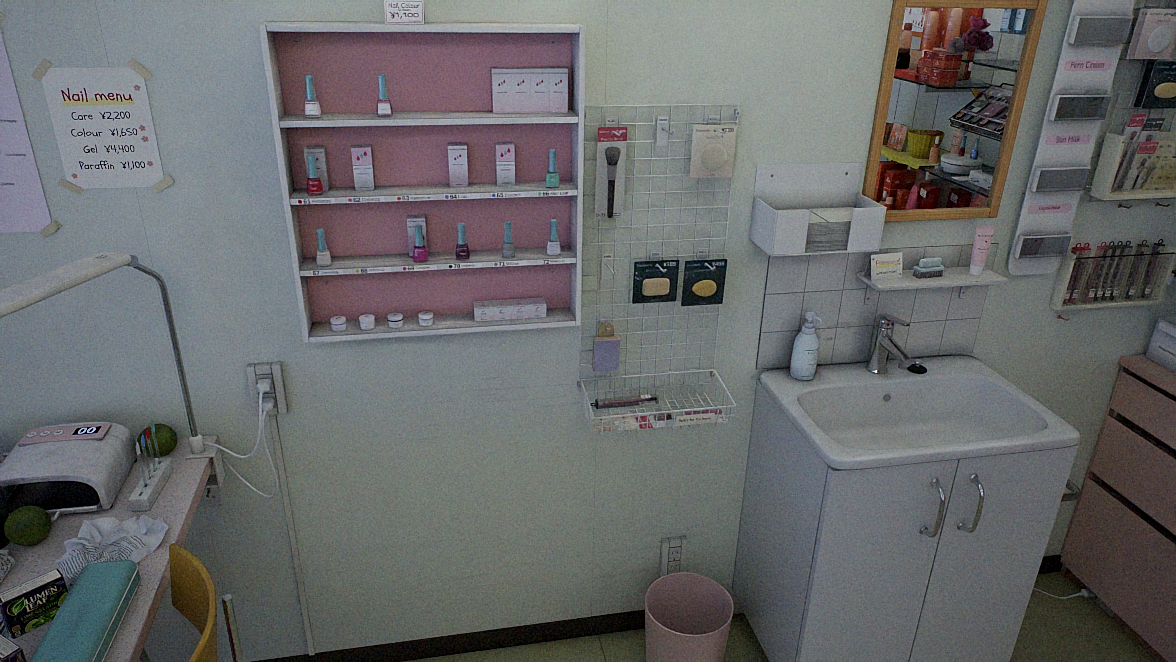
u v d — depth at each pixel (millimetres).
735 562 2277
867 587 1843
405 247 1714
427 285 1759
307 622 2067
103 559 1391
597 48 1633
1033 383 2228
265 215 1639
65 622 1224
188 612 1393
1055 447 1761
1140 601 2249
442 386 1876
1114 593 2335
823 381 1974
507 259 1696
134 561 1417
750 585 2175
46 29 1433
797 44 1709
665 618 2161
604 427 1847
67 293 1626
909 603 1893
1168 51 1829
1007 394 1960
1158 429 2157
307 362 1787
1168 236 2111
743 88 1726
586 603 2238
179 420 1784
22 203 1539
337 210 1655
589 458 2041
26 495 1573
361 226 1678
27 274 1596
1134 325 2214
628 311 1878
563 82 1603
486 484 2012
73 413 1730
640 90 1684
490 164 1677
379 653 2157
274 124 1490
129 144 1534
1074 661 2232
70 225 1575
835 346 2040
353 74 1555
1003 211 1980
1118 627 2351
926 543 1821
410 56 1561
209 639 1208
